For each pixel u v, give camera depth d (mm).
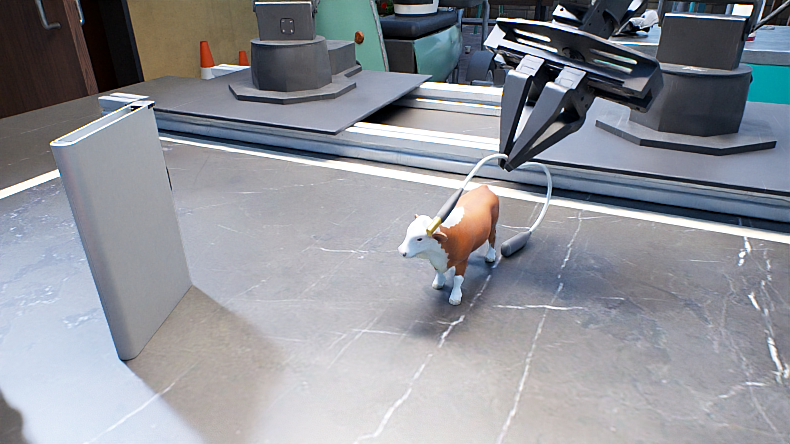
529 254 501
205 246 519
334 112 777
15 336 399
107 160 336
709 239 524
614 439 311
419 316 417
